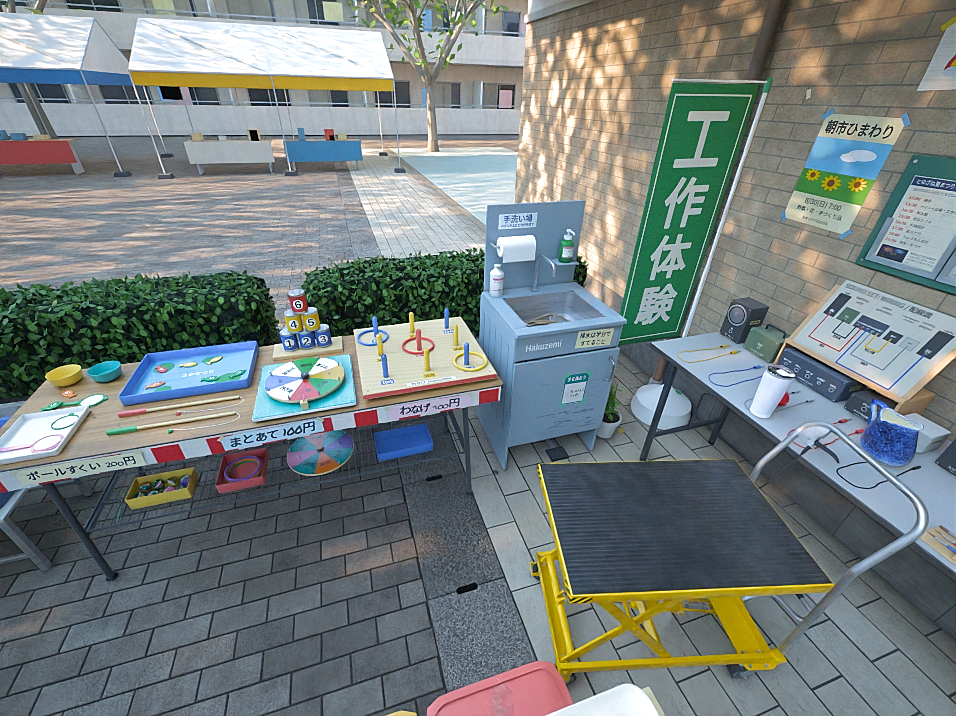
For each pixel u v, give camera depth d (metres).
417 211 7.175
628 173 2.925
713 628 1.592
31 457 1.320
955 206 1.392
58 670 1.439
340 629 1.566
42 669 1.441
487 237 2.006
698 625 1.601
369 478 2.181
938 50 1.388
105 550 1.818
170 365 1.785
